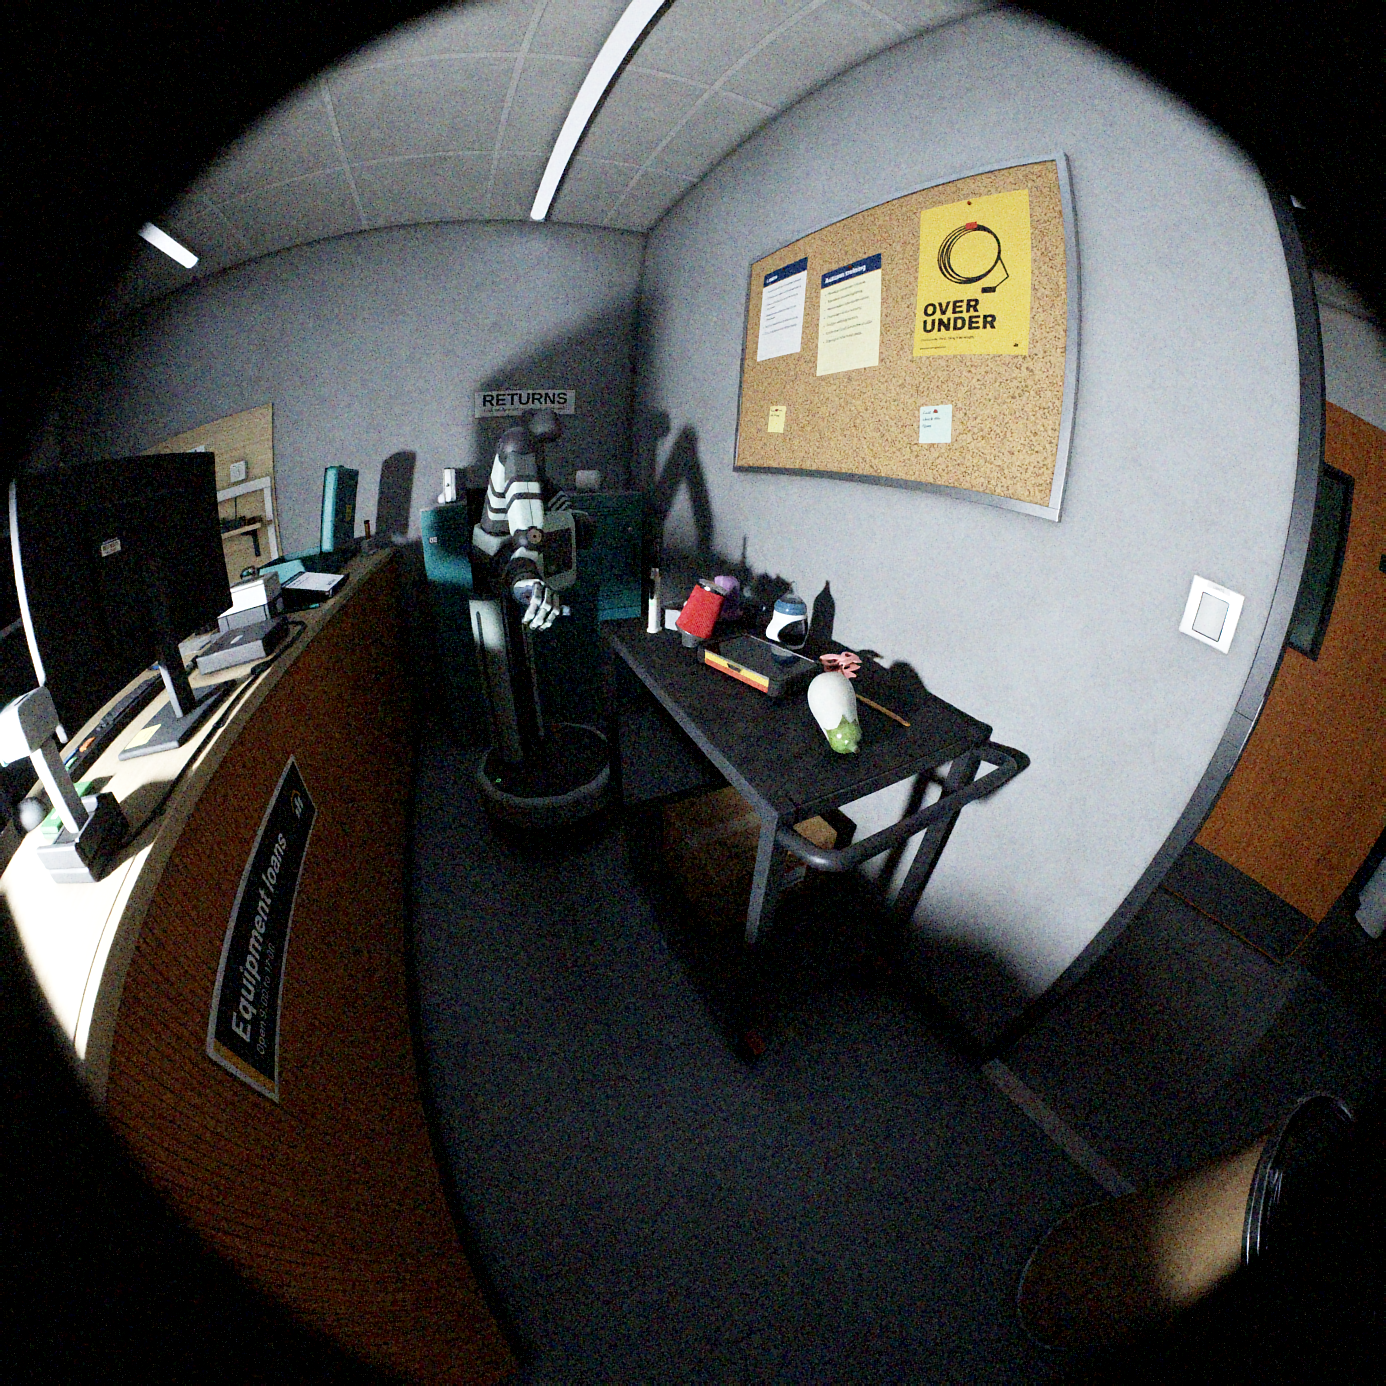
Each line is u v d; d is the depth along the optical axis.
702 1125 0.753
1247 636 0.353
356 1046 0.483
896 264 0.642
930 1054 0.903
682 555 1.826
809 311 0.893
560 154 0.769
